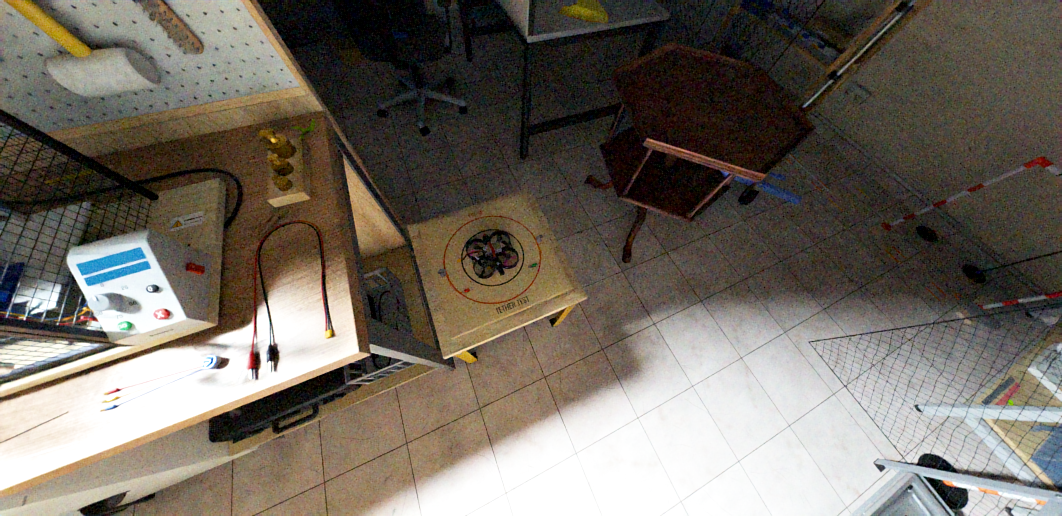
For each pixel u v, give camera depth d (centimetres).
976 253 158.3
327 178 55.3
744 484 105.3
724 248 154.8
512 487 101.1
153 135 55.6
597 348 125.8
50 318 36.0
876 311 142.2
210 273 42.7
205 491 95.4
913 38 155.5
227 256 46.5
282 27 224.6
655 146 84.0
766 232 161.7
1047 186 133.2
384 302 109.5
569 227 155.3
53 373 35.4
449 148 177.7
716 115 92.8
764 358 127.9
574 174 173.8
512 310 83.8
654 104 93.5
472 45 234.1
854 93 181.0
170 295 36.3
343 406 92.9
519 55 231.3
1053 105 125.8
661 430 112.2
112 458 61.5
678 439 111.1
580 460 106.1
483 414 111.3
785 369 126.2
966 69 143.5
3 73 41.8
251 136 59.2
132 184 44.8
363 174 81.0
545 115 198.1
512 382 117.3
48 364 35.0
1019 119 134.5
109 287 34.6
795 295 143.8
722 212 166.7
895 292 148.0
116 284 34.8
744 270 149.0
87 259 34.0
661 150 84.5
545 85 214.4
